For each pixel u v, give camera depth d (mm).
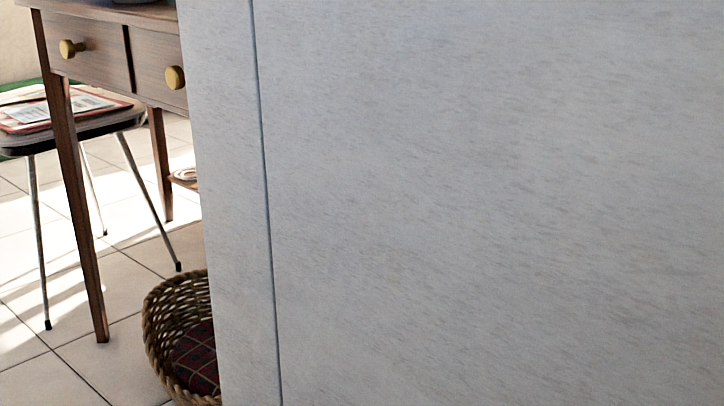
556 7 413
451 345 558
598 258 441
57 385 1491
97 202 2102
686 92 374
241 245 740
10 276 1943
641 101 393
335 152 591
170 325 1584
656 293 420
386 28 511
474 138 483
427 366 586
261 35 616
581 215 441
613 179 419
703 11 356
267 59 620
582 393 480
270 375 774
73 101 1732
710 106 368
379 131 547
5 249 2101
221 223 756
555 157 442
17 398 1451
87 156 2882
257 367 790
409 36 498
